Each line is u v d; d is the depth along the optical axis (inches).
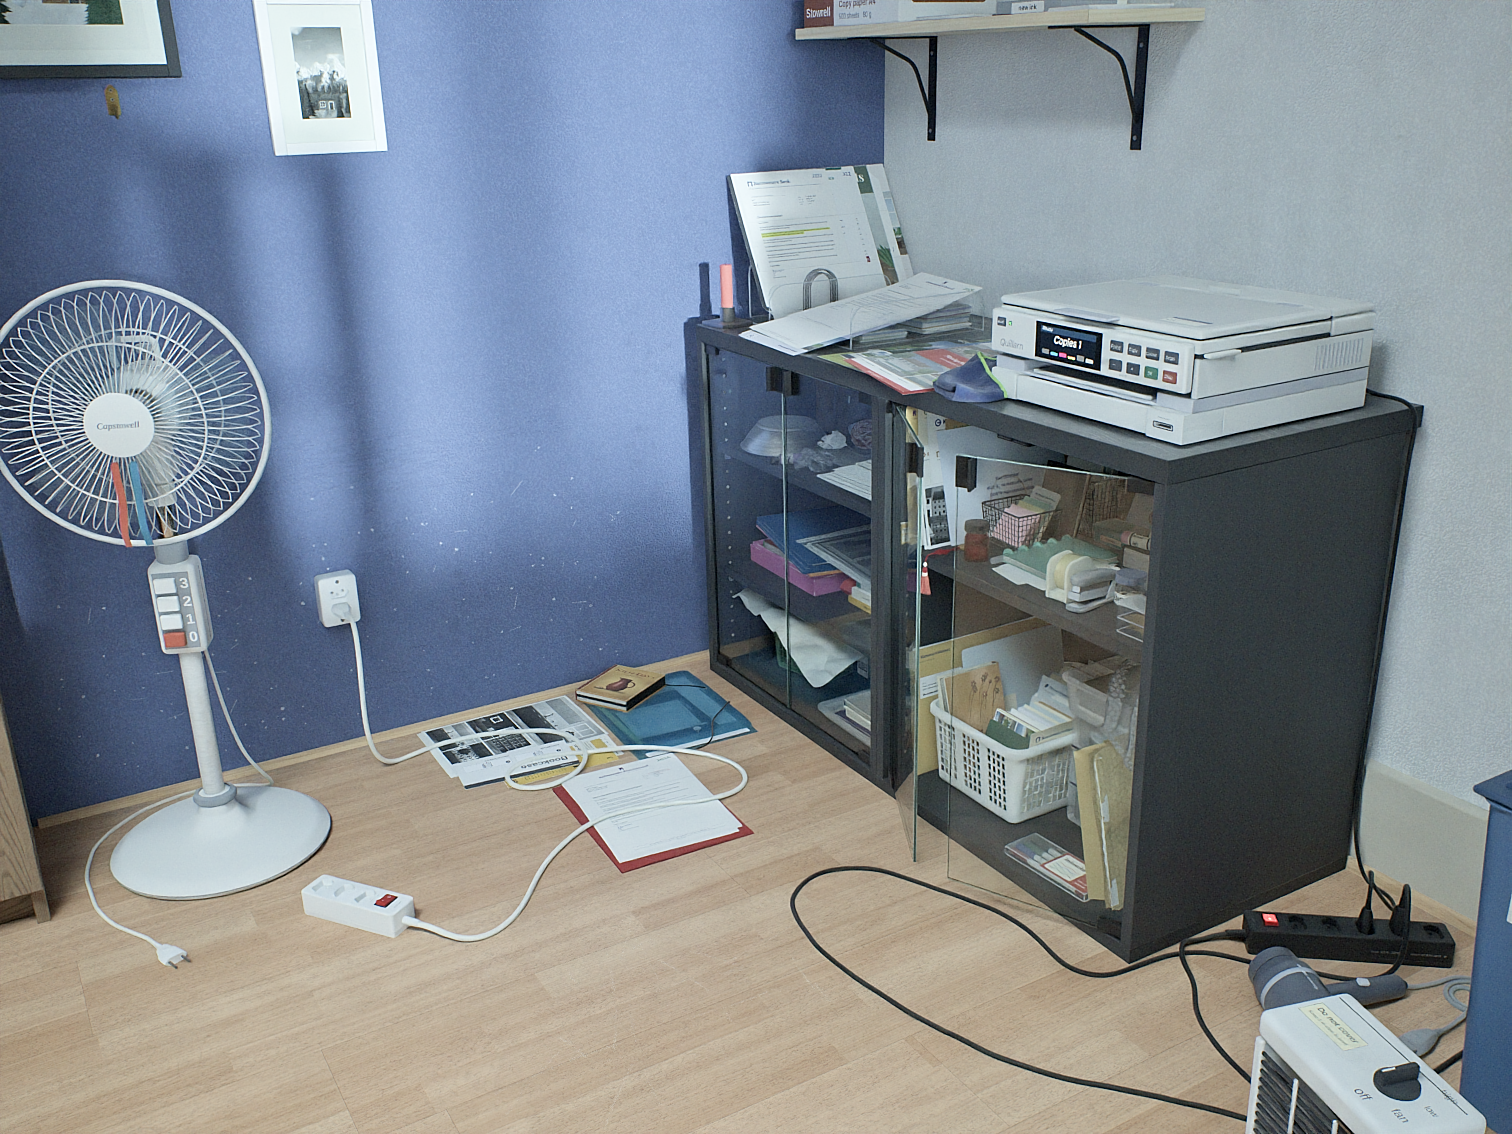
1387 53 72.95
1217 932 77.09
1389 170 74.08
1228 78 81.71
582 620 109.39
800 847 87.50
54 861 88.31
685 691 109.60
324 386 93.93
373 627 100.61
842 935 78.56
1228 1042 69.44
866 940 78.06
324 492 95.98
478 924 80.47
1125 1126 64.15
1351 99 75.20
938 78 103.98
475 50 92.79
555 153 97.57
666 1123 64.97
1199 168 84.76
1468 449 73.29
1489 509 72.95
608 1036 70.87
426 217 94.23
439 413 98.58
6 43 78.89
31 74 79.61
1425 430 75.19
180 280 87.53
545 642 108.25
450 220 95.12
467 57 92.65
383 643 101.36
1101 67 89.96
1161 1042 69.52
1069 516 87.91
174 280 87.35
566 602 108.20
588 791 94.52
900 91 108.16
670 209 103.28
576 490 105.87
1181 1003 72.33
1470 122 69.87
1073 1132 63.86
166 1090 68.08
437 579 102.10
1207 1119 64.48
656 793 94.02
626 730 102.81
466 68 92.82
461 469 100.63
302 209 90.03
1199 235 85.73
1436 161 71.77
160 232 86.19
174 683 94.46
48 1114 66.80
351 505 97.21
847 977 74.95
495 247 97.26
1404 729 80.03
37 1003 74.80
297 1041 71.20
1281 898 81.11
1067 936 78.01
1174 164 86.35
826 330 96.01
